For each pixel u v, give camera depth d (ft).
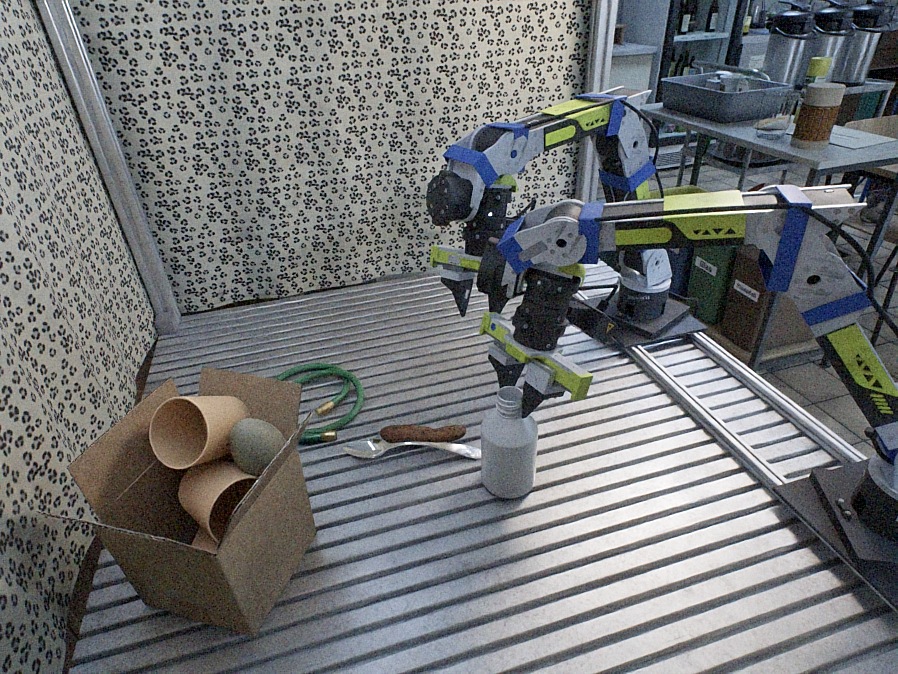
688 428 2.920
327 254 4.315
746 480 2.605
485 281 2.196
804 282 1.780
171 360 3.689
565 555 2.313
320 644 2.078
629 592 2.164
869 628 2.008
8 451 2.020
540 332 2.172
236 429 2.017
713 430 2.856
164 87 3.439
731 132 6.361
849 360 1.866
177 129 3.581
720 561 2.259
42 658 1.908
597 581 2.218
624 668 1.960
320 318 4.083
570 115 2.532
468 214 2.464
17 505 2.014
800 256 1.742
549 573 2.281
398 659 1.990
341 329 3.940
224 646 2.087
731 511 2.462
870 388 1.893
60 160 2.970
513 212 4.609
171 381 2.174
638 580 2.205
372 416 3.109
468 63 3.857
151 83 3.401
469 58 3.842
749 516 2.436
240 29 3.379
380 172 4.126
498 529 2.437
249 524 1.932
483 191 2.405
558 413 3.060
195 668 1.996
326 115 3.782
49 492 2.230
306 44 3.540
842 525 2.220
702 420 2.922
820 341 1.869
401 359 3.579
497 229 2.556
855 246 1.604
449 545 2.379
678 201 1.920
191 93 3.513
